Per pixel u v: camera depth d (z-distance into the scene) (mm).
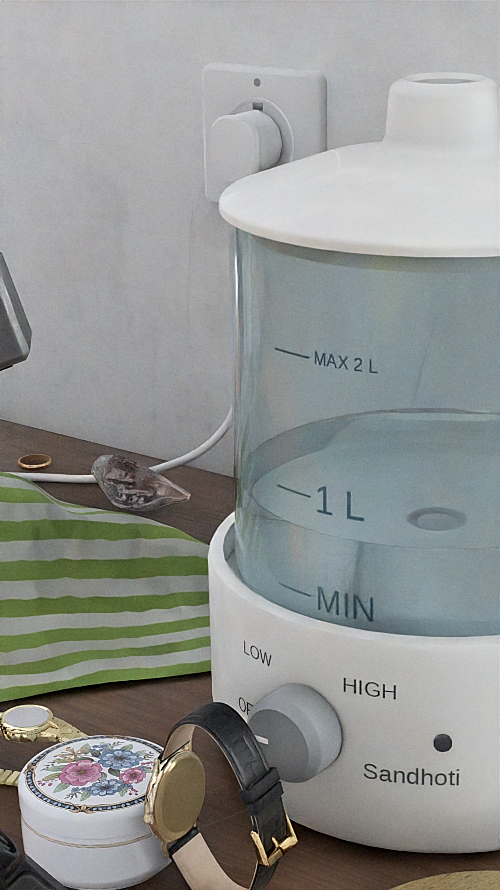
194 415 1098
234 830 689
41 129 1108
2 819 700
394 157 639
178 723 622
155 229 1074
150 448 1129
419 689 629
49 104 1098
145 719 776
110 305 1114
